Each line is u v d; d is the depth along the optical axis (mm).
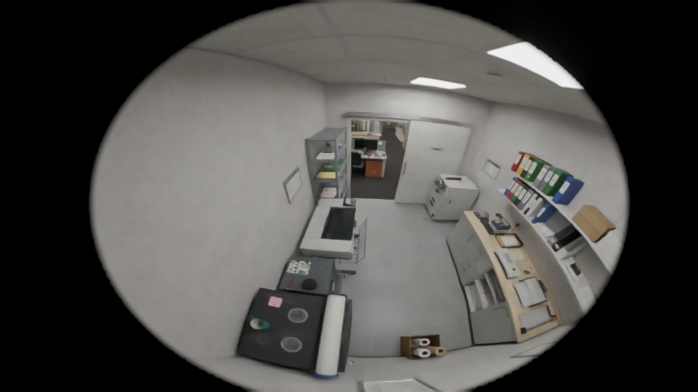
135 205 299
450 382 307
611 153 505
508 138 1959
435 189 3167
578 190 925
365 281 2217
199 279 550
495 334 998
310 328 756
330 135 2065
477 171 2899
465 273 2016
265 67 751
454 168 3123
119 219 235
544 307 887
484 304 1477
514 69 457
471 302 1727
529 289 1074
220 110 594
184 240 513
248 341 604
